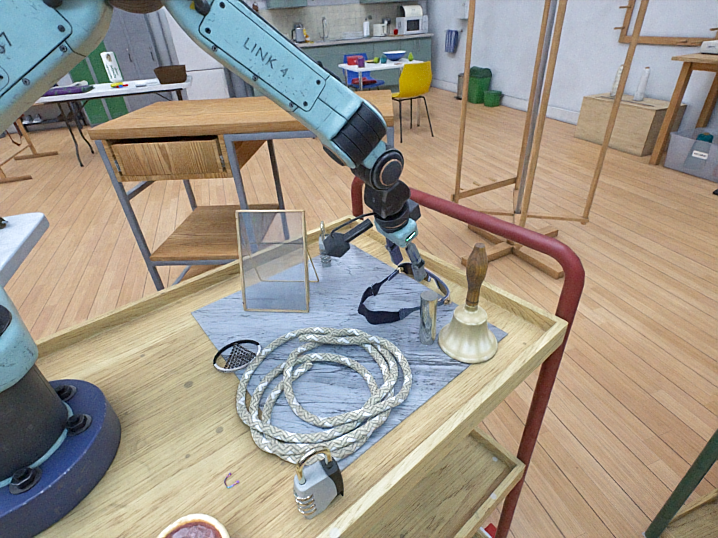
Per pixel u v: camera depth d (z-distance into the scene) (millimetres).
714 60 2775
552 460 1275
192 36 306
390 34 7154
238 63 317
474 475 751
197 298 685
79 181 3910
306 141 4714
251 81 329
